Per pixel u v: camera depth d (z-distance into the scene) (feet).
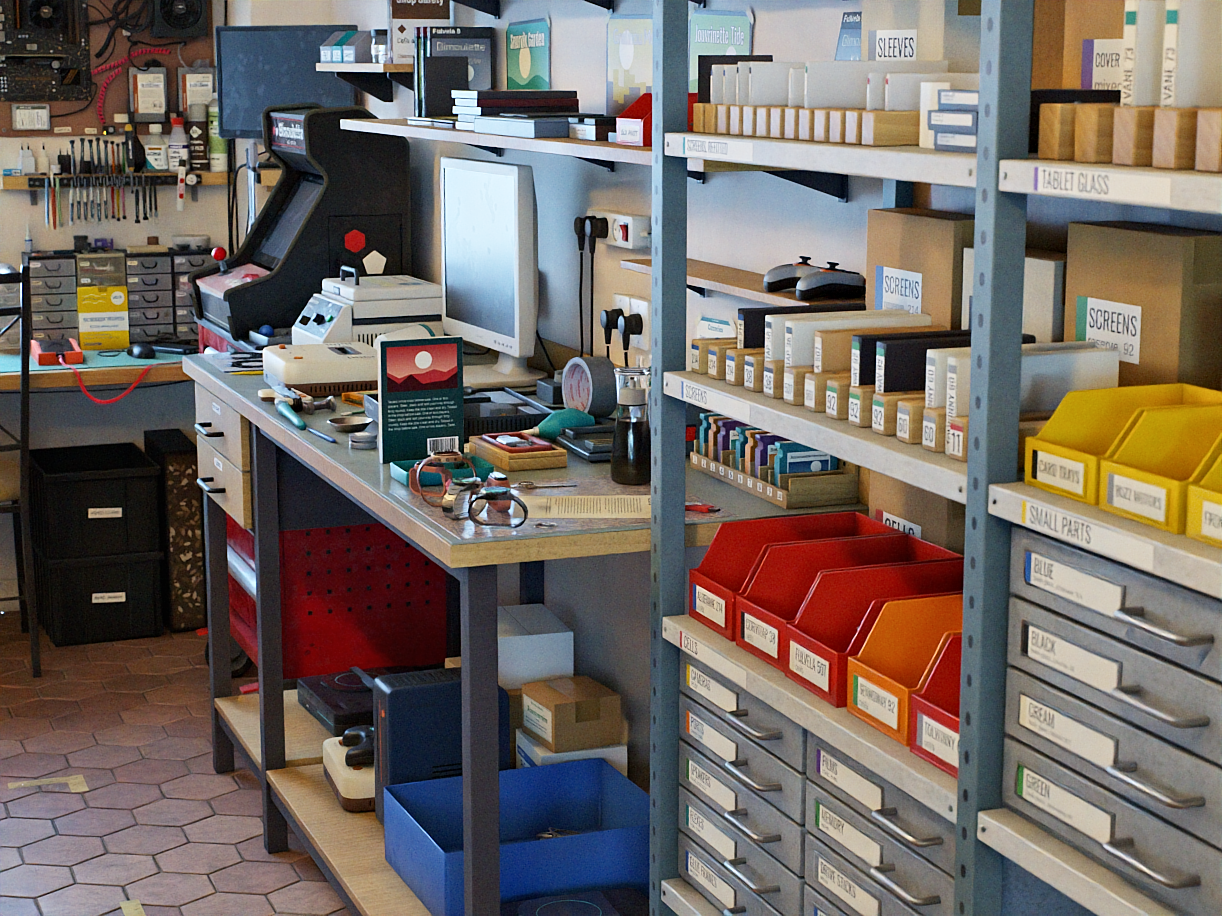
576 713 12.352
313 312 14.601
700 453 10.617
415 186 16.535
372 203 15.778
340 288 14.424
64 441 19.480
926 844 7.072
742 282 10.379
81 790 14.731
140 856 13.520
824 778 7.877
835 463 9.880
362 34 16.255
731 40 10.974
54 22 18.579
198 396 14.431
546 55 13.563
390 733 12.102
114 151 19.204
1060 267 7.769
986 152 6.415
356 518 13.547
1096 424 6.601
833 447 7.498
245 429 13.194
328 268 15.741
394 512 9.797
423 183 16.333
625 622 12.959
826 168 7.407
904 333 7.695
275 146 16.719
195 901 12.801
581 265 12.638
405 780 12.186
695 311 11.668
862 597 8.262
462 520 9.424
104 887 13.016
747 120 8.227
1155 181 5.654
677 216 8.808
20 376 17.088
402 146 15.788
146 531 18.428
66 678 17.425
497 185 12.993
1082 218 8.009
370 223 15.802
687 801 9.134
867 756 7.414
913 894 7.307
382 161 15.752
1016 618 6.571
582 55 13.005
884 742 7.415
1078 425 6.576
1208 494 5.712
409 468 10.456
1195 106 5.797
